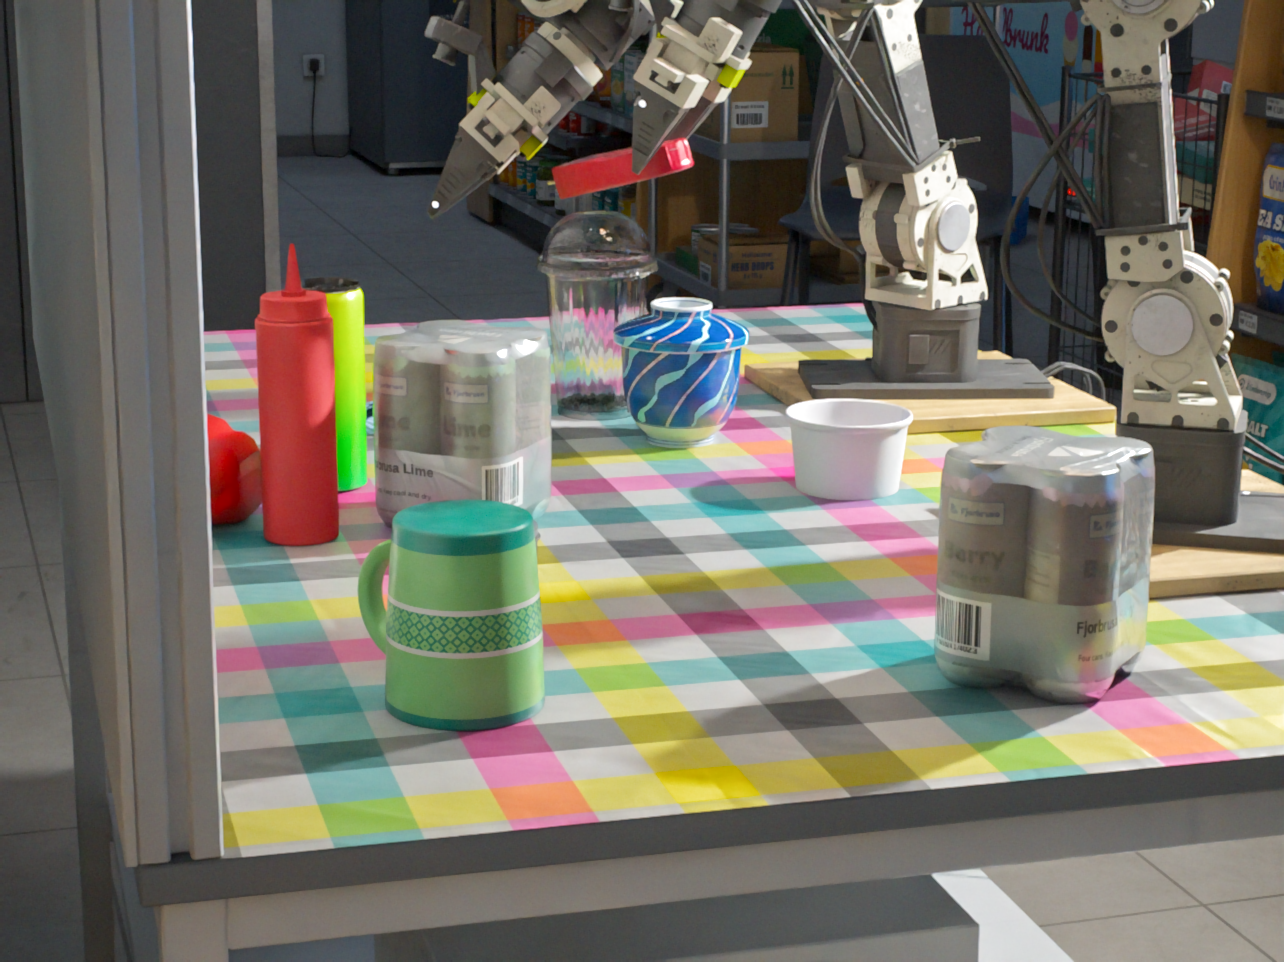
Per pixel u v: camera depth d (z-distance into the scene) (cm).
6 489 464.7
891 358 211.6
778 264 597.3
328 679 141.9
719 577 162.6
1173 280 164.8
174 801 116.1
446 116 924.0
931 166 205.8
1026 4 806.4
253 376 224.6
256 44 534.5
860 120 206.7
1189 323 164.2
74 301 133.9
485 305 659.5
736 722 135.3
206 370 227.1
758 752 130.8
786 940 162.5
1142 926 277.1
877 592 159.5
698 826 122.8
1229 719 136.3
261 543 170.0
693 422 196.4
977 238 491.1
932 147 205.8
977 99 526.2
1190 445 166.1
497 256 741.0
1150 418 166.8
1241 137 383.9
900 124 201.2
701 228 619.4
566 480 187.8
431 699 133.4
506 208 794.4
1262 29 380.5
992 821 128.4
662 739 132.6
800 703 138.4
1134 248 164.4
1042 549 136.7
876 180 211.0
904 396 210.0
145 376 110.0
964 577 139.3
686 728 134.3
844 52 204.1
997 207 522.0
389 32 910.2
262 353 166.7
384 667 144.1
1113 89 161.9
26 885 286.2
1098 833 130.3
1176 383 165.7
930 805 126.1
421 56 915.9
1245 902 283.7
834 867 126.6
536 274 709.3
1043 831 129.4
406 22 911.2
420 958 164.5
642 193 641.9
